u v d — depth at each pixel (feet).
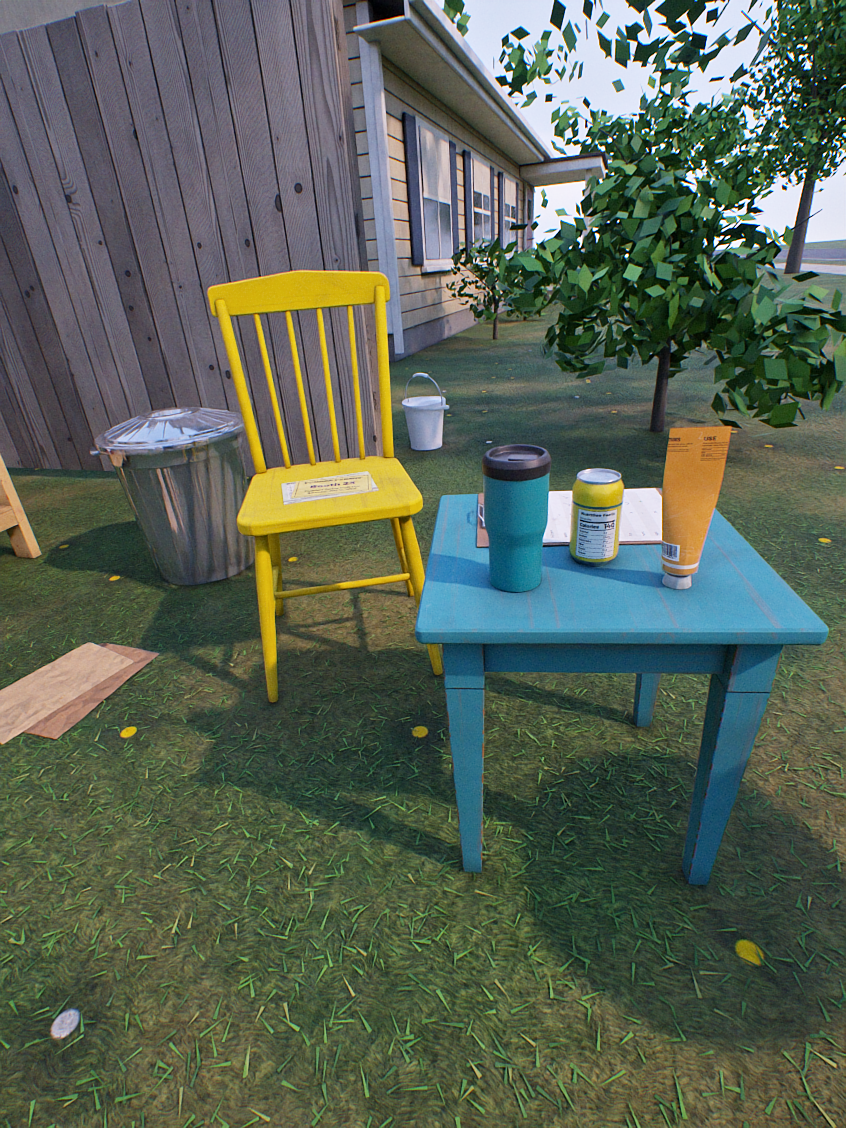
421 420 10.101
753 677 2.276
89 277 8.477
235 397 8.608
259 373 8.301
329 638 5.177
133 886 3.143
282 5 6.205
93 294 8.571
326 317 7.617
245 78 6.635
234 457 6.032
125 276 8.266
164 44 6.738
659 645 2.320
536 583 2.440
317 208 7.041
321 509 3.942
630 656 2.359
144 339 8.644
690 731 3.850
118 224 7.938
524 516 2.244
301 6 6.157
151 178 7.504
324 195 6.941
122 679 4.834
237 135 6.940
